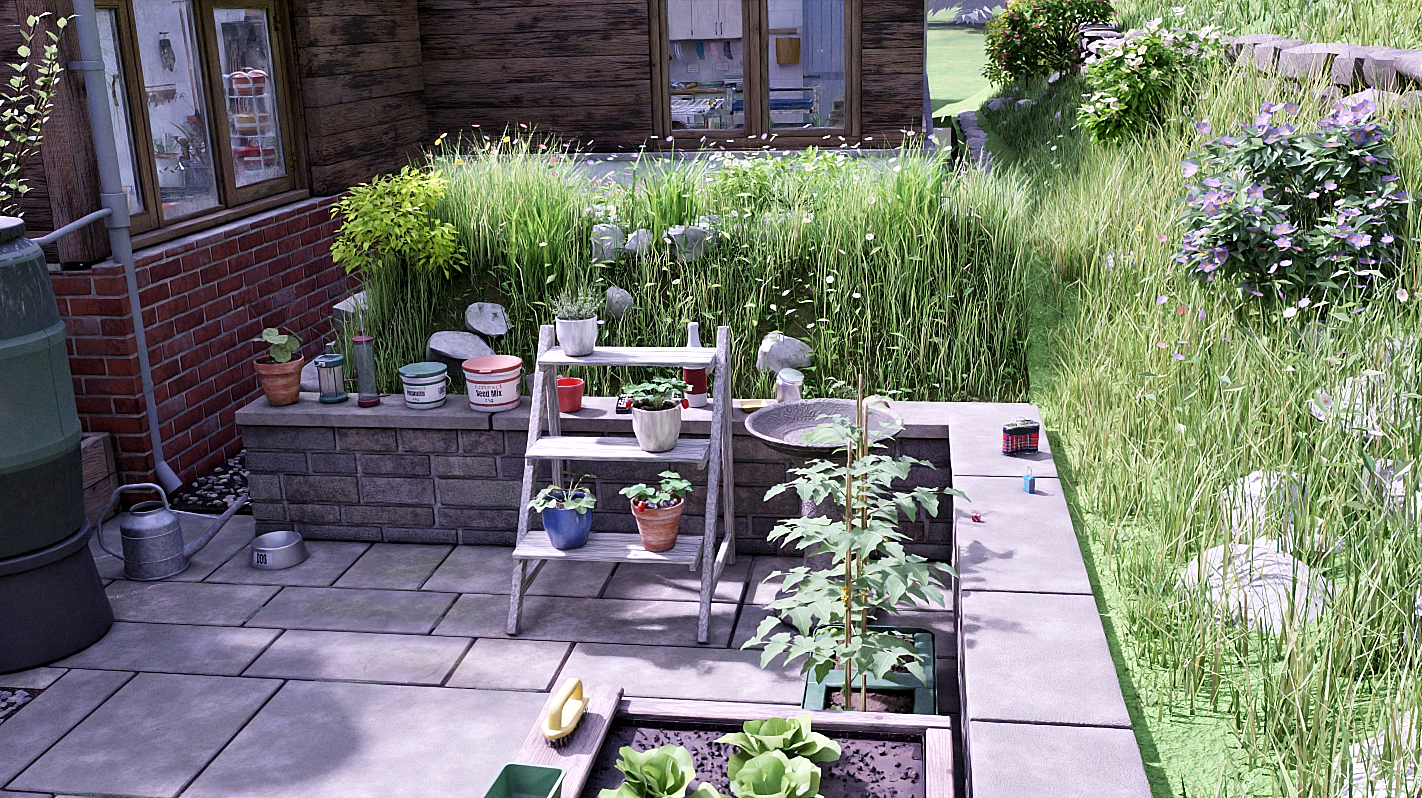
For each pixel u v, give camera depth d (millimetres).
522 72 7641
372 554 4529
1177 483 3018
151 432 4969
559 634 3897
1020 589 2810
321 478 4584
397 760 3258
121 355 4837
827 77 15182
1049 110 9621
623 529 4462
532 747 2502
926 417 4244
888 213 4678
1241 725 2283
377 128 7027
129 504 5011
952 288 4576
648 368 4715
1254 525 2588
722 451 4244
